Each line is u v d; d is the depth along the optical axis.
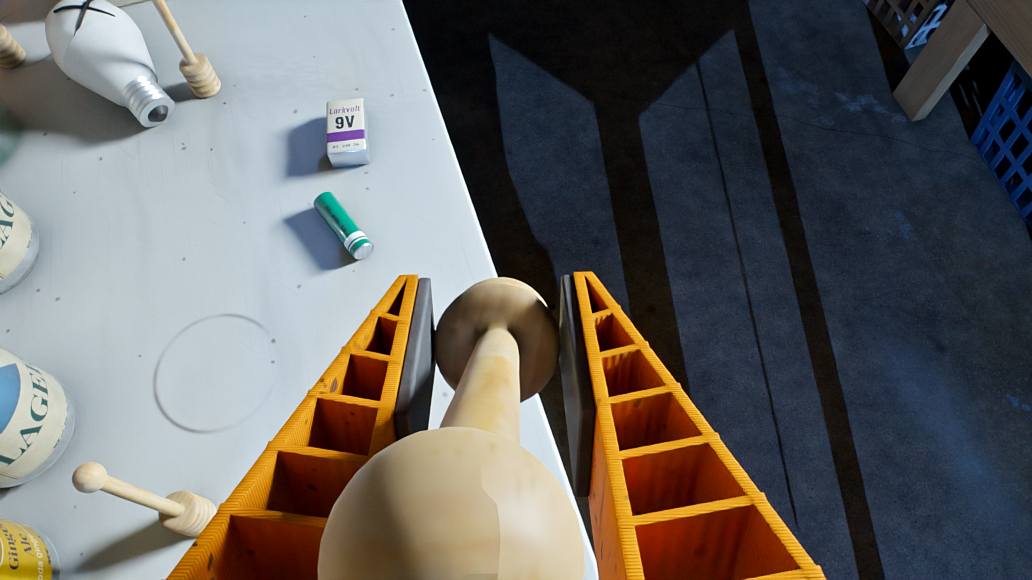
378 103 0.490
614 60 1.693
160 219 0.450
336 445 0.090
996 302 1.406
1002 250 1.458
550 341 0.111
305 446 0.079
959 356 1.356
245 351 0.410
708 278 1.434
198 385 0.401
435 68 1.686
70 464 0.381
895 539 1.209
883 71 1.675
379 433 0.081
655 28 1.739
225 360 0.408
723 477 0.077
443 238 0.442
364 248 0.428
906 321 1.389
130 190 0.460
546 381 0.112
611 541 0.074
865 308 1.402
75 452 0.384
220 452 0.384
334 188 0.460
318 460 0.078
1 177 0.466
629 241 1.473
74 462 0.382
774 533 0.069
